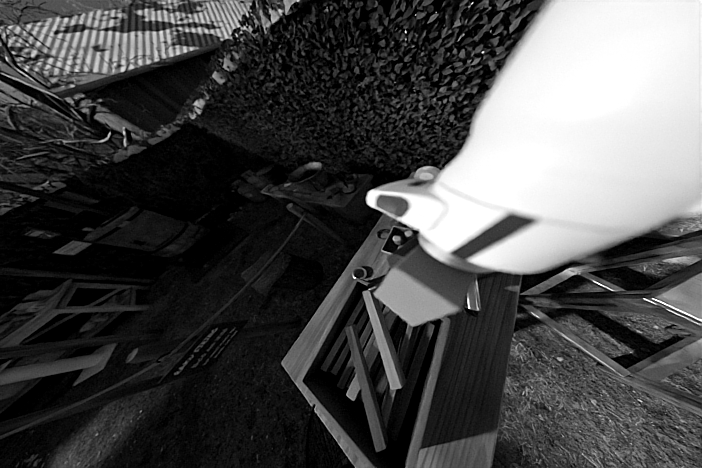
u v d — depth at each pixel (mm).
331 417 231
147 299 2188
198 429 990
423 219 103
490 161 68
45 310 1466
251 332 864
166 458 953
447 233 92
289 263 1061
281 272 1027
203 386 1151
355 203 1356
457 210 83
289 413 886
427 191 106
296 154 1998
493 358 263
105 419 1256
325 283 1340
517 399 659
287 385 974
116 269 2260
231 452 867
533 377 680
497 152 65
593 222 55
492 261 83
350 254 1450
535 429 603
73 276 1871
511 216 65
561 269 809
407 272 107
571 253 69
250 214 2796
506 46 572
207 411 1037
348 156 1514
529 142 56
